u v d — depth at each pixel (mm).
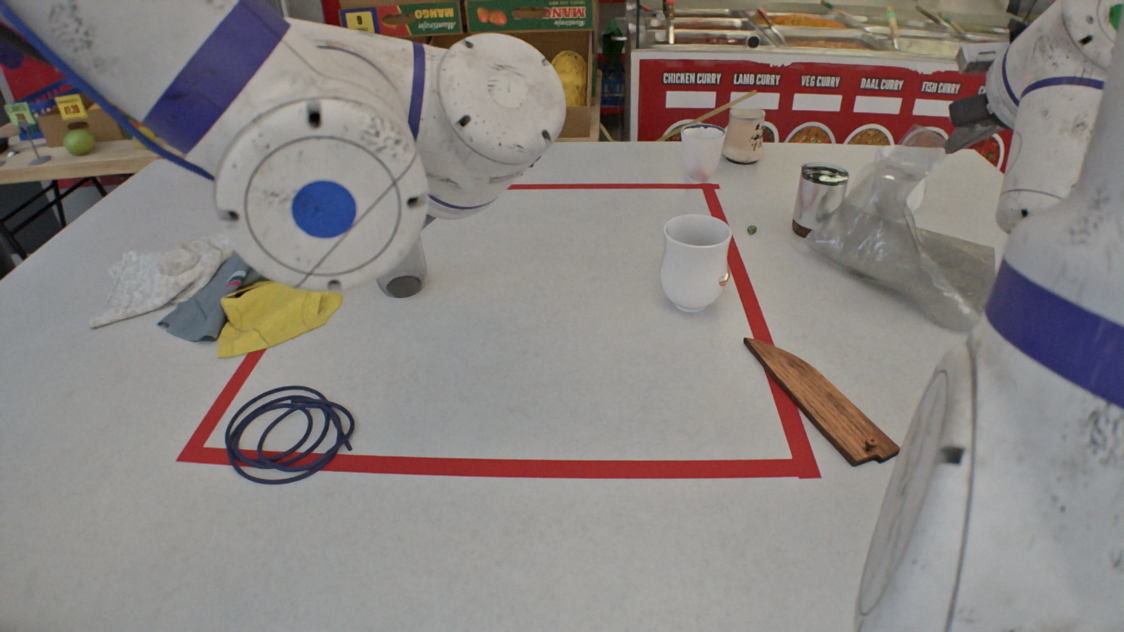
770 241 946
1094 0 422
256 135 250
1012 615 198
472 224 1013
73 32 220
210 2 244
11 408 669
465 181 470
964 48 626
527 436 636
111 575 494
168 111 253
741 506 558
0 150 1628
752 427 637
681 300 773
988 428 216
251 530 542
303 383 708
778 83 1516
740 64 1494
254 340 767
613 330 776
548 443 628
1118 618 178
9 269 1507
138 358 749
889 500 320
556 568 513
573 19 1432
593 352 743
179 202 1138
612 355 737
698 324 782
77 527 534
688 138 1065
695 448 617
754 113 1179
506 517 556
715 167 1102
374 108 273
